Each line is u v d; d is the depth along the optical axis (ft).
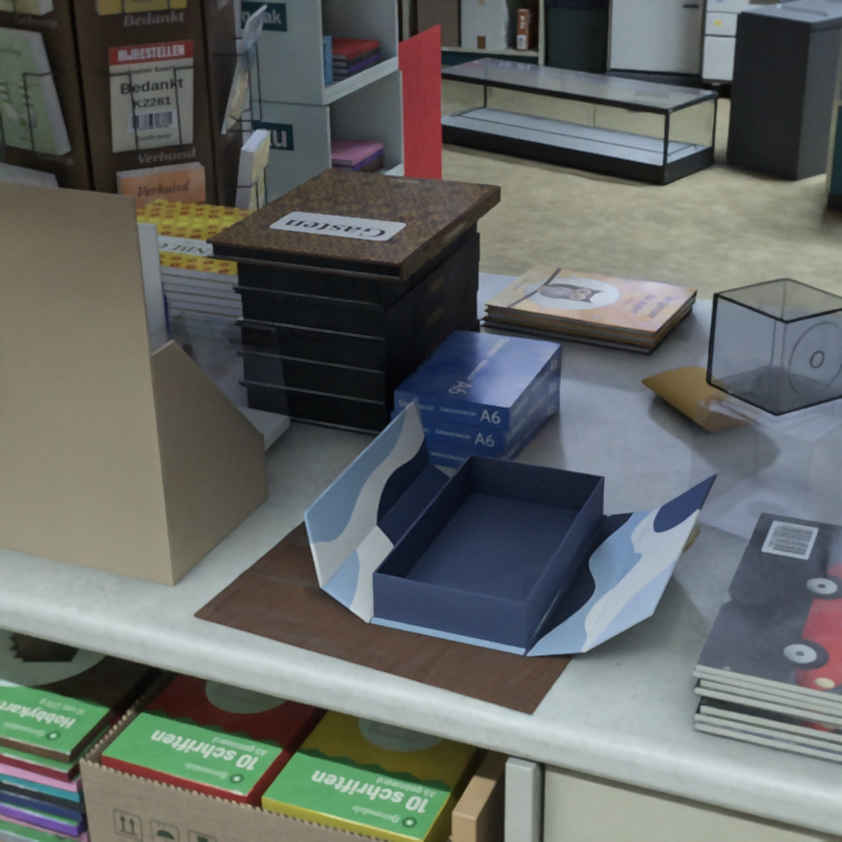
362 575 3.469
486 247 16.496
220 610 3.430
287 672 3.239
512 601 3.205
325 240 4.173
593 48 24.628
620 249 16.353
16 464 3.576
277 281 4.211
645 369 4.705
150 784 3.695
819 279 15.344
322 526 3.377
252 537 3.749
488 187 4.641
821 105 18.524
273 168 12.469
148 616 3.417
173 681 4.081
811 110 18.431
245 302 4.281
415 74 16.137
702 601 3.436
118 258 3.197
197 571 3.599
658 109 18.297
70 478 3.524
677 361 4.761
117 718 4.081
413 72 16.074
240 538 3.746
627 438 4.243
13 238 3.290
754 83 18.816
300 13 11.783
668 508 3.661
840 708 2.829
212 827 3.673
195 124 7.099
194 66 6.833
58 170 7.105
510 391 4.034
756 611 3.094
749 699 2.898
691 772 2.913
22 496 3.613
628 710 3.056
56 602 3.484
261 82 12.178
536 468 3.804
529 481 3.828
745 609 3.102
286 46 11.952
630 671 3.183
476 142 20.446
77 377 3.384
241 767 3.733
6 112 7.014
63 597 3.500
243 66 7.227
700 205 17.839
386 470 3.695
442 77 20.459
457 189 4.626
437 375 4.144
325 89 12.047
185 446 3.486
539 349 4.308
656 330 4.782
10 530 3.679
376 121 13.609
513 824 3.150
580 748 2.997
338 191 4.627
